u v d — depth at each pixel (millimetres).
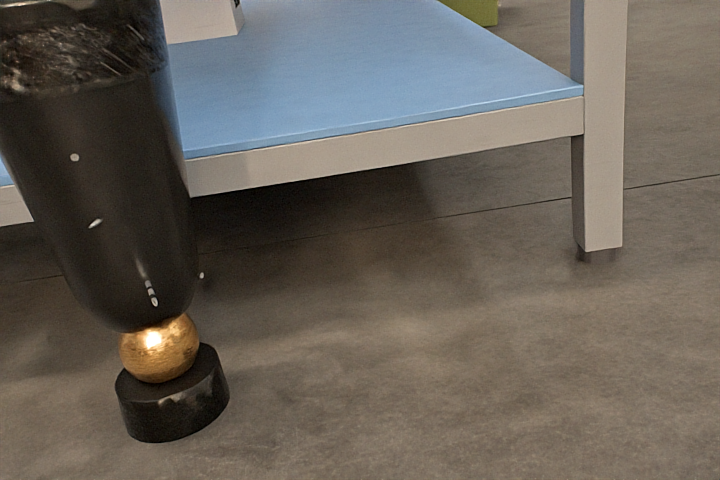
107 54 543
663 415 644
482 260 960
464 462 621
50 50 523
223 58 1367
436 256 990
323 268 1006
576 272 895
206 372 717
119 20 543
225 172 817
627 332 764
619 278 868
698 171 1134
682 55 1820
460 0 2638
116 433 731
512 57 1003
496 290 881
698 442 611
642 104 1499
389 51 1191
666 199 1056
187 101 1044
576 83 821
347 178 1345
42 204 590
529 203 1115
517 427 652
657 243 937
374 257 1015
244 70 1218
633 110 1471
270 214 1229
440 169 1317
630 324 777
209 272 1048
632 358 723
